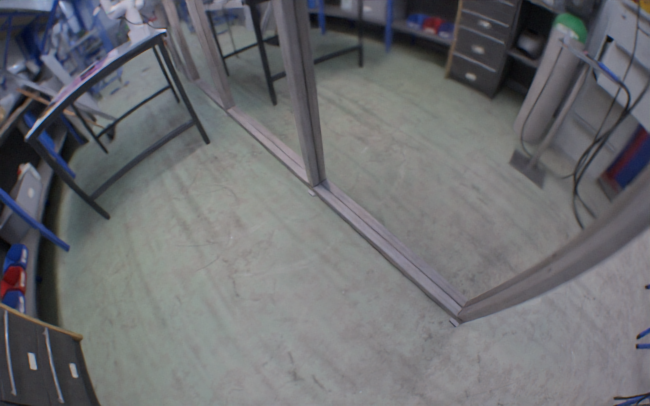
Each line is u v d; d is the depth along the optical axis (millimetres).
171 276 910
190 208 1127
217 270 923
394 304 799
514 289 424
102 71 678
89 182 1388
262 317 804
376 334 742
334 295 840
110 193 1270
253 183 1187
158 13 1817
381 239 899
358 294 835
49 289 817
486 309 530
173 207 1140
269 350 730
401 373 648
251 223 1049
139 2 864
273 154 1250
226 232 1029
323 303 825
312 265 916
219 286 881
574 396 370
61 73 1472
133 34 796
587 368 420
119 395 545
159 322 782
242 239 1004
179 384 631
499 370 578
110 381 576
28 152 1122
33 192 832
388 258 876
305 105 734
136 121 1829
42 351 352
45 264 932
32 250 645
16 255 561
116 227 1091
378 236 907
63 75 1518
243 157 1309
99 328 729
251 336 762
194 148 1416
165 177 1286
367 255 922
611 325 476
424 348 690
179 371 664
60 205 1283
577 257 240
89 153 1676
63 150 1935
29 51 1037
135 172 1359
